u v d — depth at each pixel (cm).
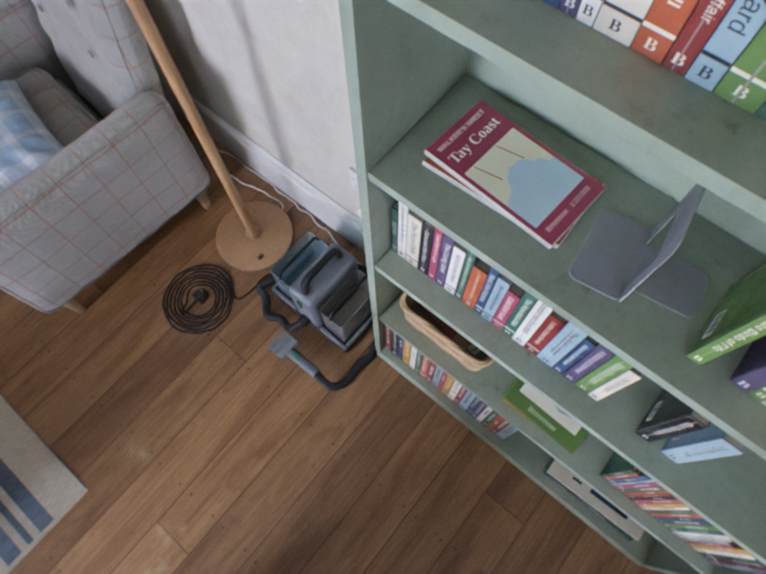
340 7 55.6
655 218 77.8
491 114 83.0
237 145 205.9
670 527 122.9
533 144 80.8
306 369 179.1
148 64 152.4
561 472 155.9
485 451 173.1
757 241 74.7
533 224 75.8
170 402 181.0
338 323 181.9
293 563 162.2
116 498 170.1
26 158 156.6
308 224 205.1
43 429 178.6
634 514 125.8
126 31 140.3
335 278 167.5
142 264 200.3
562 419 132.4
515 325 100.9
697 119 42.6
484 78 86.5
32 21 176.0
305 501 168.6
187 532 166.0
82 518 168.2
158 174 170.4
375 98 69.6
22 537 165.9
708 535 110.0
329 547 163.6
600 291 73.6
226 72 165.5
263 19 127.1
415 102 80.1
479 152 80.5
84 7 137.7
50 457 174.6
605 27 45.5
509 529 164.5
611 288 73.7
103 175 153.7
